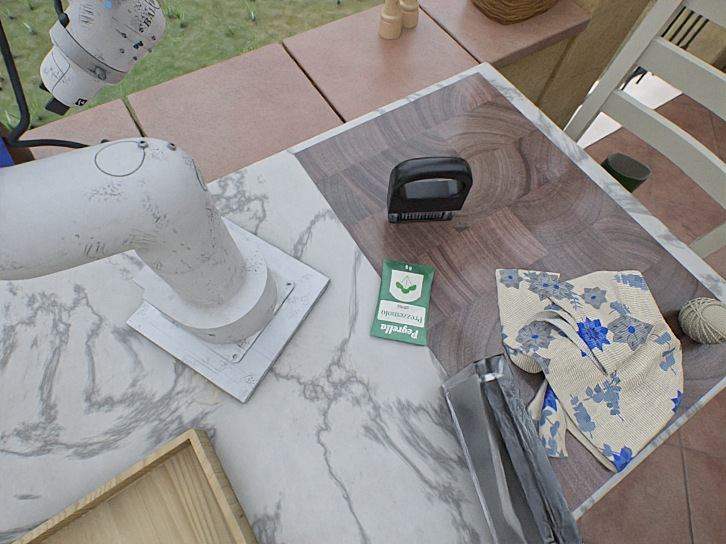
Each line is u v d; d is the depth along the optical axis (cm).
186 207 29.6
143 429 46.4
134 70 180.0
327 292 54.7
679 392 48.7
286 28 196.4
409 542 42.5
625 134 172.8
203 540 41.3
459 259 57.5
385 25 79.3
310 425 47.2
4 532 41.7
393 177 50.8
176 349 49.5
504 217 60.9
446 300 54.7
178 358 49.1
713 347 53.1
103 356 49.9
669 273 57.7
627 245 59.5
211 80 74.5
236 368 48.8
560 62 99.7
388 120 68.8
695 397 50.1
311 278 54.4
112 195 26.6
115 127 68.7
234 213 59.7
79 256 28.2
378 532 42.8
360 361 50.7
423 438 47.1
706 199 158.9
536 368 49.4
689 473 115.4
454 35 82.9
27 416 46.6
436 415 48.2
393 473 45.3
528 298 54.9
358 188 62.4
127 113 70.3
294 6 204.2
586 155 67.1
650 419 47.5
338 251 57.5
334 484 44.7
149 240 29.8
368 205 61.0
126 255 56.1
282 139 68.9
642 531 108.7
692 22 171.4
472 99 71.8
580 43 95.4
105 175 26.5
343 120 72.4
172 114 70.5
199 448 42.2
